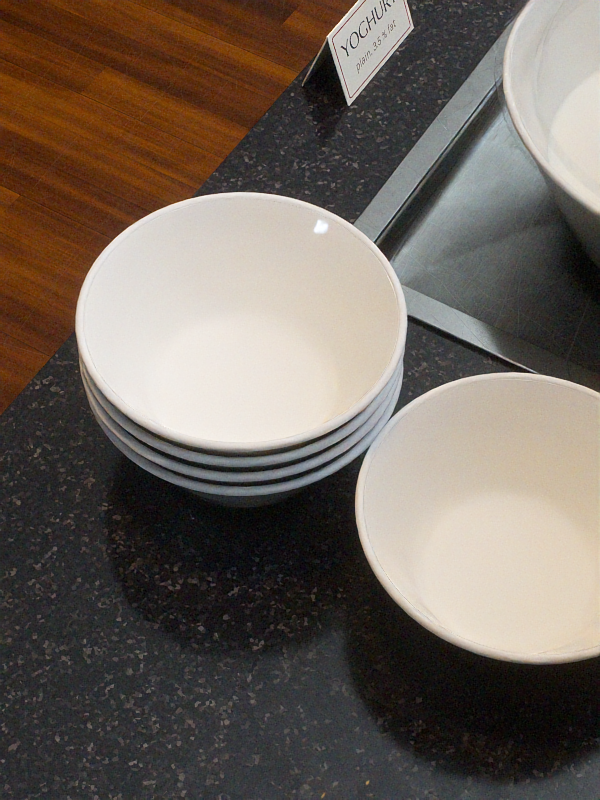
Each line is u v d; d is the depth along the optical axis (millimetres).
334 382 709
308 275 718
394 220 825
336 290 710
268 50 2223
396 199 830
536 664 612
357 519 647
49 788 641
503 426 701
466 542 700
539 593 686
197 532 712
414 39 908
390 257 832
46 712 660
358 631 685
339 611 690
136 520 716
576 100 844
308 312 724
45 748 651
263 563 704
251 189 837
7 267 1981
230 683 669
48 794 639
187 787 642
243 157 851
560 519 708
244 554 706
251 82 2185
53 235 2013
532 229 847
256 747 652
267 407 703
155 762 648
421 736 657
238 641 681
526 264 833
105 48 2220
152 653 677
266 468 655
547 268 831
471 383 689
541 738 657
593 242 779
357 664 675
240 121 2140
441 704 665
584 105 842
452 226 847
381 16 883
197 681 669
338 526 716
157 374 711
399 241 838
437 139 857
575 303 818
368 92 882
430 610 676
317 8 2277
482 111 877
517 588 687
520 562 695
